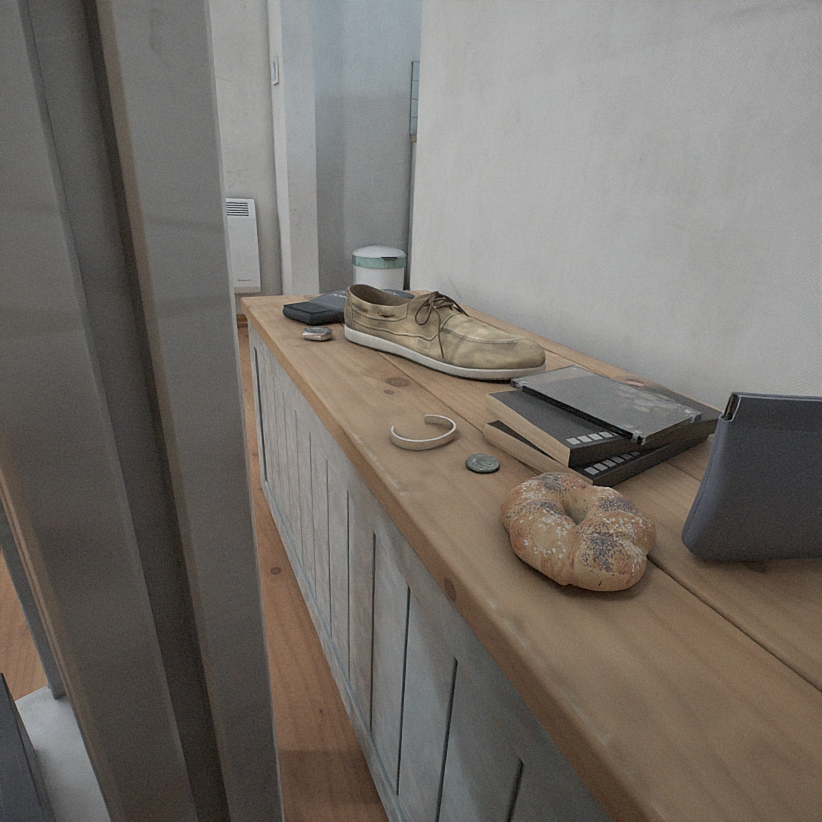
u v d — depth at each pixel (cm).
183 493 9.8
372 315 63.9
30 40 6.3
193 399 9.3
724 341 53.4
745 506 27.4
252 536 11.3
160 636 11.3
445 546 30.0
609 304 66.6
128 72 7.1
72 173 7.6
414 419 46.3
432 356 58.8
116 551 9.2
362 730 56.0
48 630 11.3
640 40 57.2
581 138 67.0
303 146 206.1
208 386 9.4
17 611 80.3
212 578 10.9
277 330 71.9
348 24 216.3
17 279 6.9
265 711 13.5
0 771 35.7
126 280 8.5
